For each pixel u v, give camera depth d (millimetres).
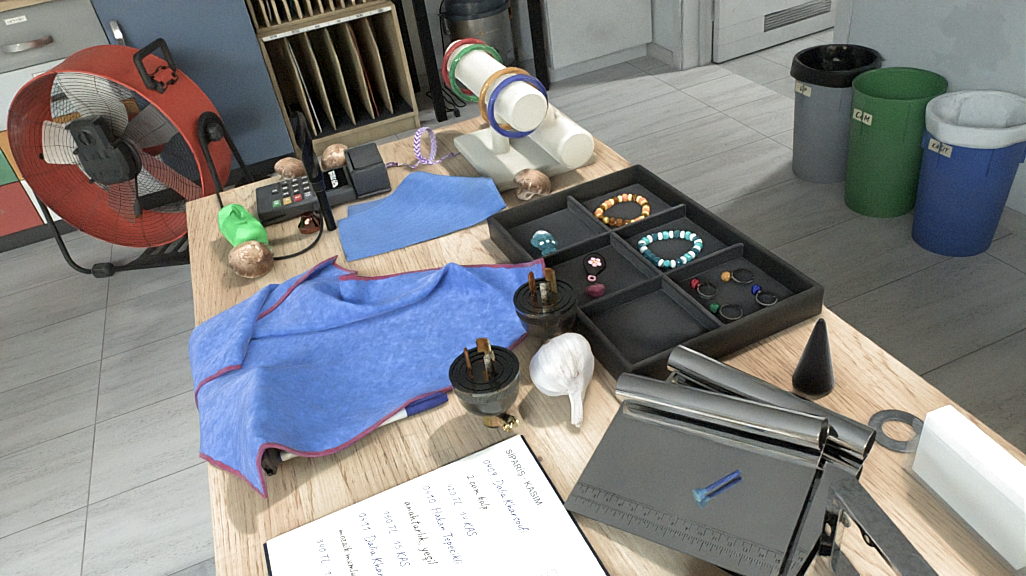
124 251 2848
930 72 2206
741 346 639
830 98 2348
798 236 2309
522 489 544
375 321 744
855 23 2470
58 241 2648
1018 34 1971
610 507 518
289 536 540
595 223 800
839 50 2470
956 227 2063
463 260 816
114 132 2508
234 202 1013
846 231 2295
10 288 2740
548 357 591
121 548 1694
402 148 1079
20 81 2654
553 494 537
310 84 3614
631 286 696
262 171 3215
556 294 647
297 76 3106
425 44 3225
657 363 604
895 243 2211
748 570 453
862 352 618
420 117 3517
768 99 3140
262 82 2964
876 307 1995
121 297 2579
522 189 896
